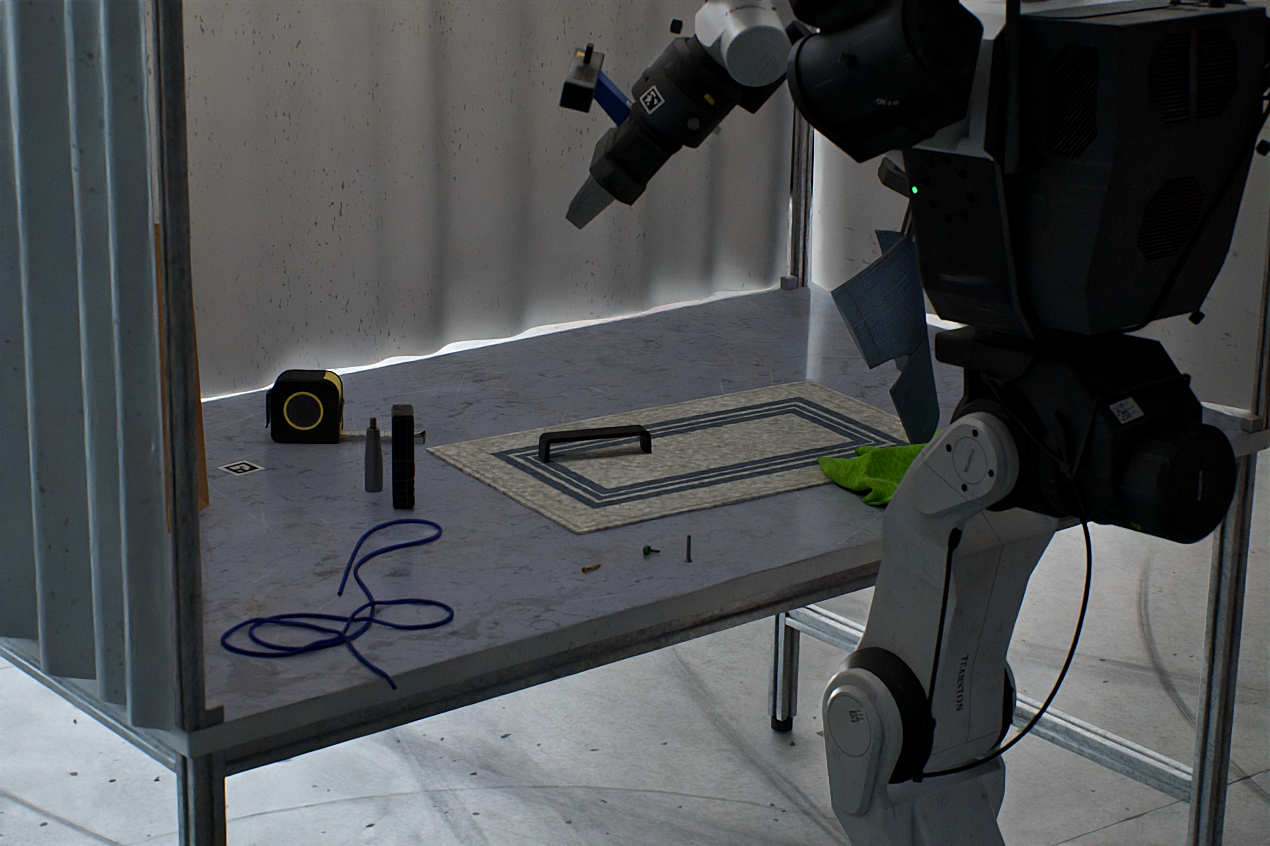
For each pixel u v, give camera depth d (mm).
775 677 4222
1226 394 3506
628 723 4257
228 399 3463
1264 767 4138
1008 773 4102
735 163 3971
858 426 3385
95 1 2334
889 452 3163
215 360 3456
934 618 2719
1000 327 2531
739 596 2886
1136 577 4918
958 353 2606
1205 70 2410
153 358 2370
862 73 2360
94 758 4099
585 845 3847
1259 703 4374
